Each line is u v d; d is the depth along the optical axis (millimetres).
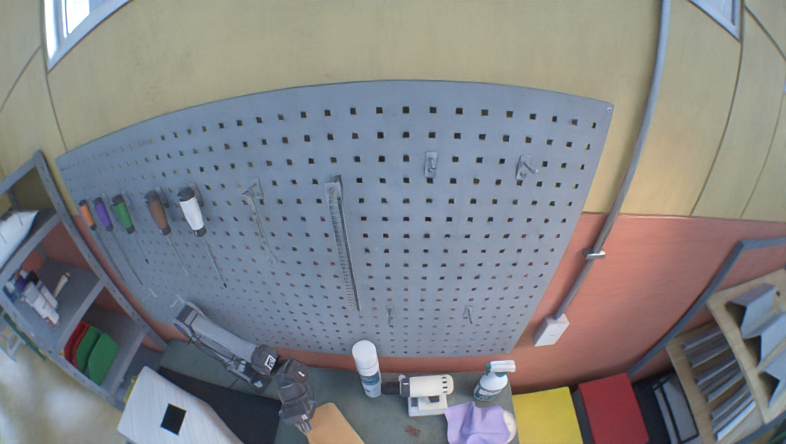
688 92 307
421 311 645
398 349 769
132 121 392
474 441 685
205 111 363
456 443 688
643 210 483
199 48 327
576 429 820
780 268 642
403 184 441
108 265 707
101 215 453
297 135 393
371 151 408
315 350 805
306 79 373
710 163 382
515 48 331
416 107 365
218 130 385
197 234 463
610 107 332
